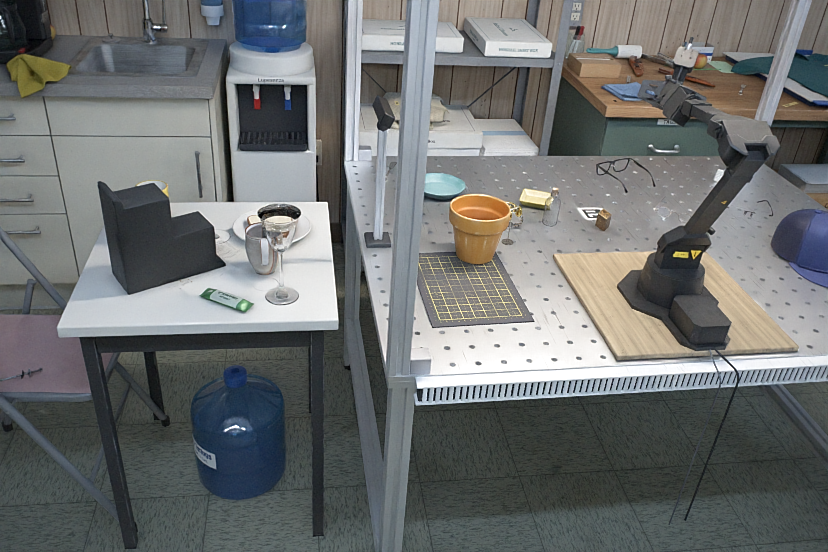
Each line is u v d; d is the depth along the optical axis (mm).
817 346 1529
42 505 2020
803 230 1789
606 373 1412
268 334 1628
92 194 2523
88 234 2599
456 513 2089
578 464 2282
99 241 1808
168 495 2078
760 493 2225
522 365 1412
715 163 2381
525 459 2287
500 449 2317
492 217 1754
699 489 2224
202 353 2632
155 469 2157
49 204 2521
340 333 2787
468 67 3044
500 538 2024
